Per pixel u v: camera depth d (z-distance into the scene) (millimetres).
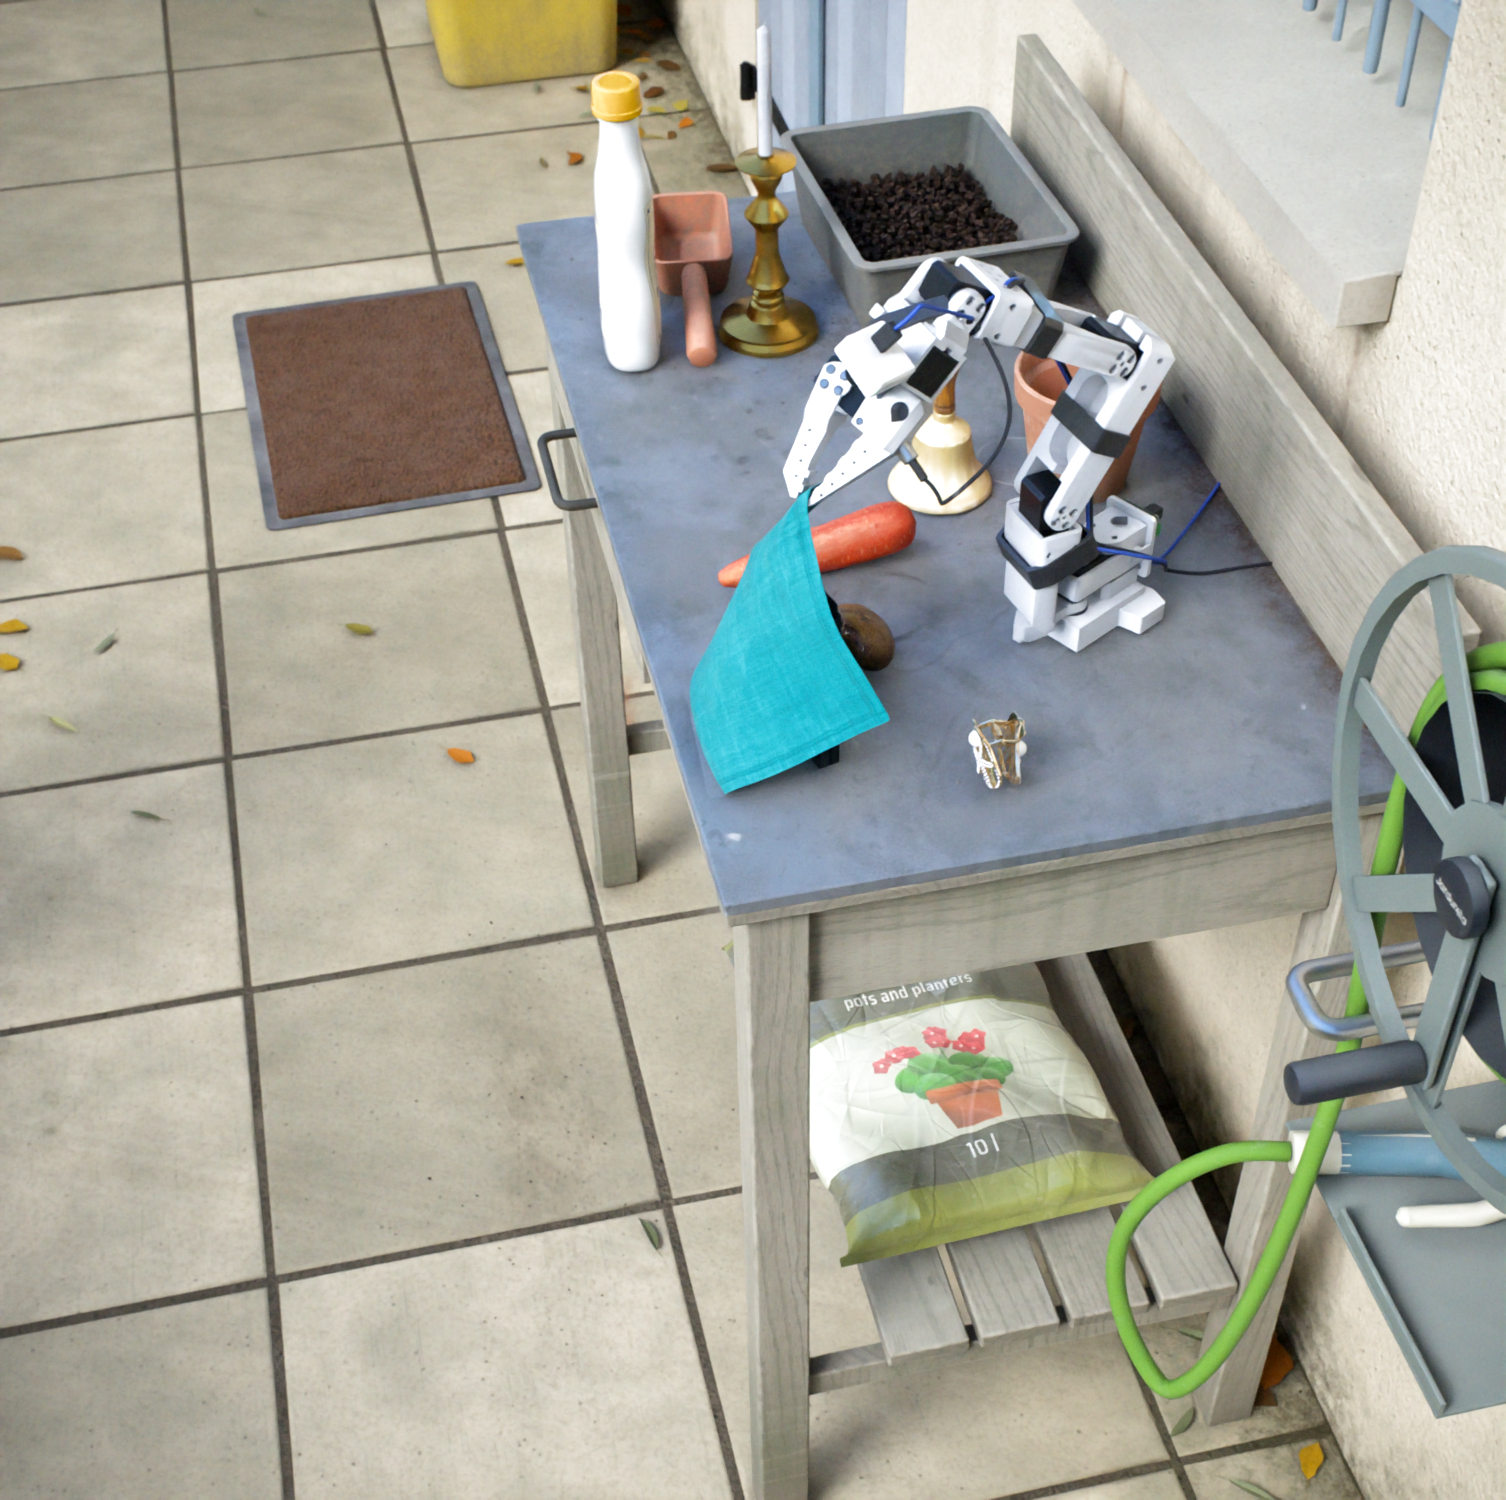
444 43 4050
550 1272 2206
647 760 2756
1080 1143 1906
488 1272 2207
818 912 1456
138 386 3384
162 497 3172
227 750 2779
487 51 4062
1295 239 1606
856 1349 1880
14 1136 2335
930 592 1631
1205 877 1524
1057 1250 1930
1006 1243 1936
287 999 2474
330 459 3222
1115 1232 1605
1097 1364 2124
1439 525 1558
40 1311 2177
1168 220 1767
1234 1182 2220
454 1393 2107
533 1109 2356
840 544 1622
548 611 2975
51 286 3603
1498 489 1468
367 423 3290
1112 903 1520
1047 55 1986
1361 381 1639
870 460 1369
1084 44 2088
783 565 1407
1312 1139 1463
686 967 2504
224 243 3699
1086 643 1579
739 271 1970
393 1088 2379
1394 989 1765
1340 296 1552
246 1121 2347
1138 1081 2067
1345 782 1305
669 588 1637
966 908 1488
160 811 2695
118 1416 2092
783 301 1871
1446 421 1522
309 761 2759
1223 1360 1608
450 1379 2118
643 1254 2221
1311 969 1409
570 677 2874
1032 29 2226
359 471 3199
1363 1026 1375
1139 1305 1891
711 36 3911
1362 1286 1936
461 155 3922
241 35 4282
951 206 1989
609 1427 2079
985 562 1657
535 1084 2381
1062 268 1969
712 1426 2079
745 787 1479
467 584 3020
